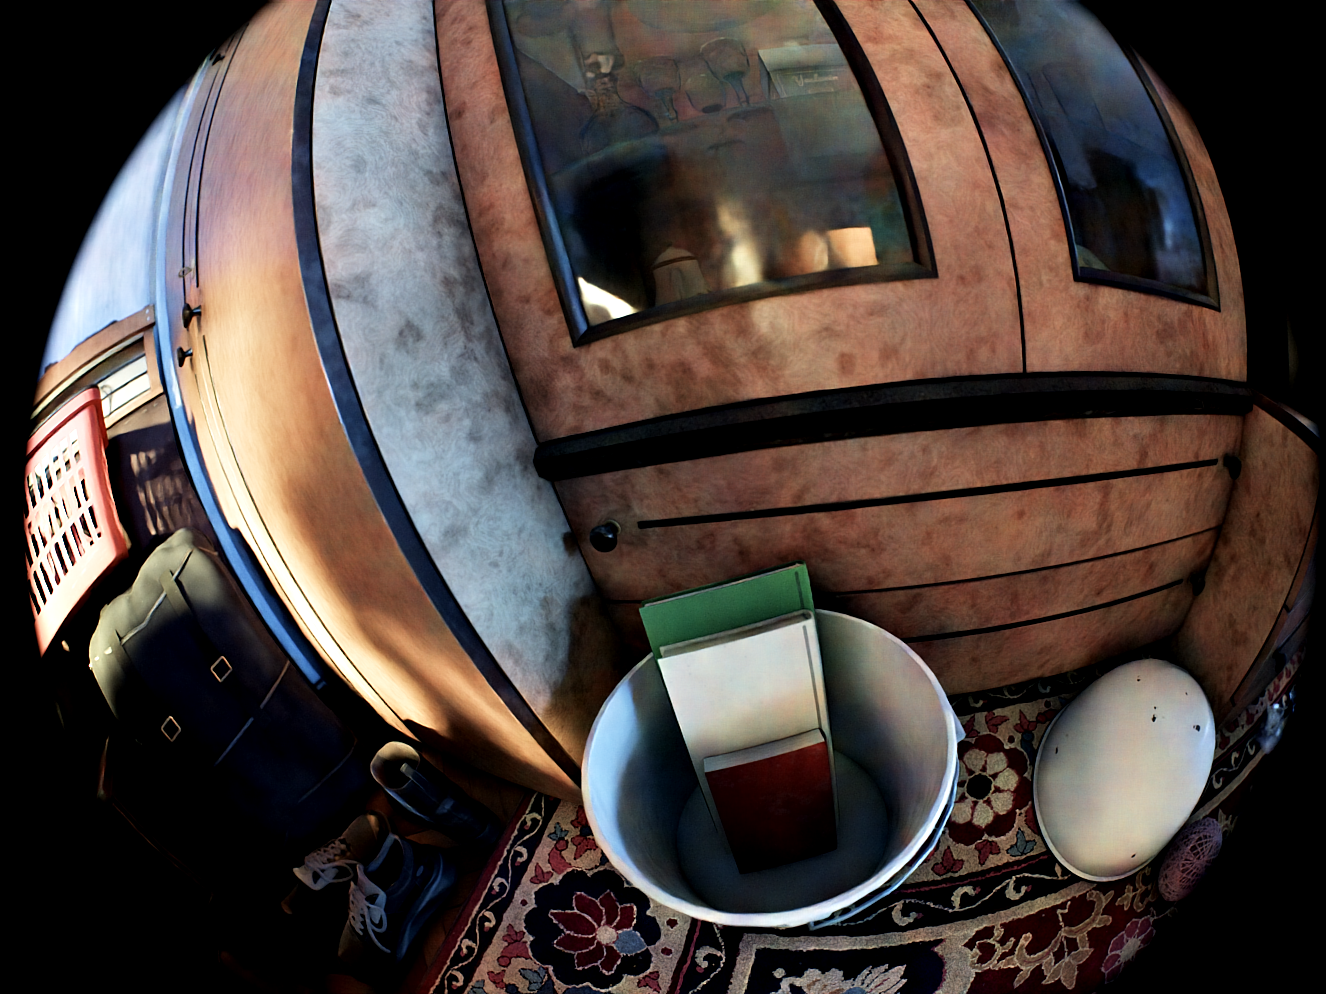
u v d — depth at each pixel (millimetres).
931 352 248
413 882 284
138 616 152
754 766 299
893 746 321
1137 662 226
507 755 382
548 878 348
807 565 368
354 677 493
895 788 314
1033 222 165
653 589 435
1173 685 151
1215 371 107
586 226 462
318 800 356
